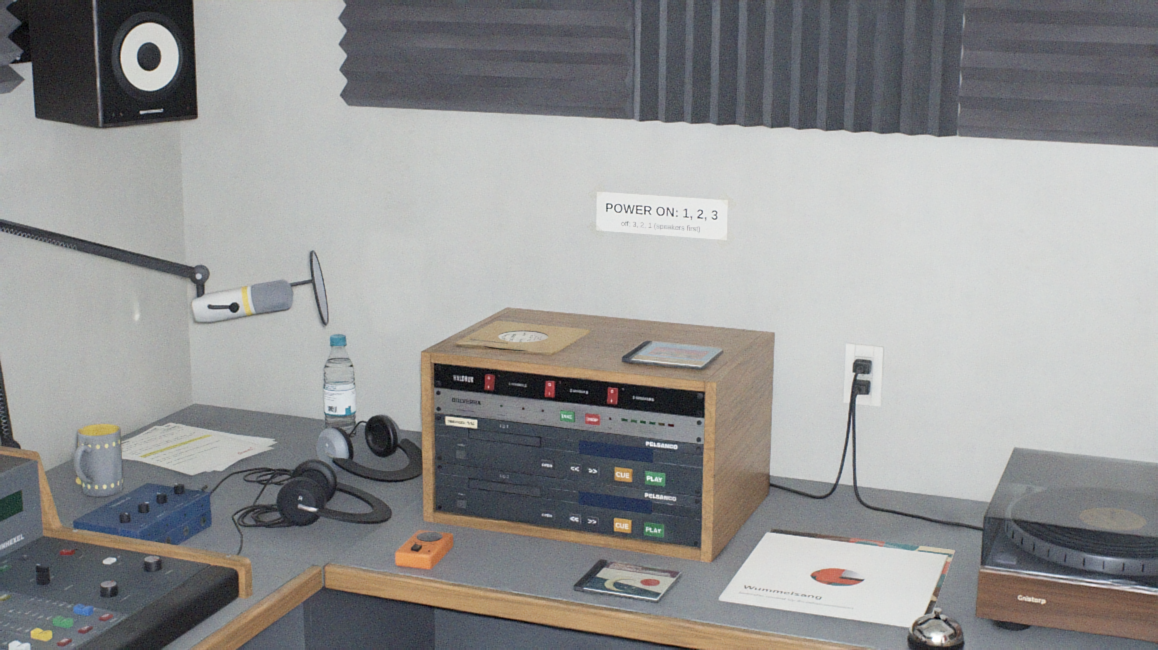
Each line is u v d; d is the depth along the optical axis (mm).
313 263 2882
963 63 2871
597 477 2794
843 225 3054
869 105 2969
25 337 3120
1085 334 2937
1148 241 2864
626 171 3184
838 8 2938
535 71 3169
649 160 3163
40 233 2843
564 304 3290
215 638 2440
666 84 3067
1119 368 2928
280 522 2896
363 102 3323
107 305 3348
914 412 3080
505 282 3327
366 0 3273
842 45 2960
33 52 2910
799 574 2678
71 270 3231
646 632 2531
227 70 3454
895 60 2927
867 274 3057
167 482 3120
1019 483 3037
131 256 2862
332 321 3491
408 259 3395
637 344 2911
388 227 3396
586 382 2764
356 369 3495
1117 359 2925
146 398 3503
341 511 2974
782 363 3153
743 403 2843
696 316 3195
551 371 2774
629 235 3210
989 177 2939
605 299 3256
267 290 2881
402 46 3243
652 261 3204
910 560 2739
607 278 3245
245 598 2581
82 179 3237
